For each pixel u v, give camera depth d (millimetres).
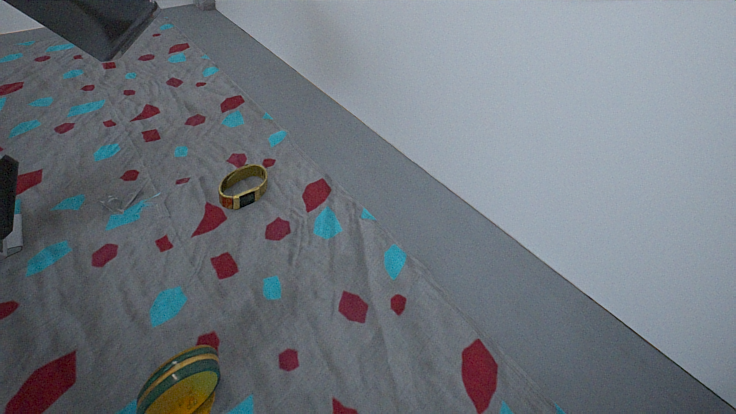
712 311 361
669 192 368
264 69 829
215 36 946
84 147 554
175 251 430
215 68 804
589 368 377
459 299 423
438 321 398
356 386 337
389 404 330
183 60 817
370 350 361
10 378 314
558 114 433
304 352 357
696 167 349
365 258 453
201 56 843
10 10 819
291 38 831
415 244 480
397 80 614
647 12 354
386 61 625
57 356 331
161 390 277
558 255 465
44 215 445
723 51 321
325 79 764
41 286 379
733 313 349
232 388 326
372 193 547
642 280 401
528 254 488
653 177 376
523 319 413
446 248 481
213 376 305
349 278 428
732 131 326
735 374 357
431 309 409
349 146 634
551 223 464
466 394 344
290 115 691
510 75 468
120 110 640
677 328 385
